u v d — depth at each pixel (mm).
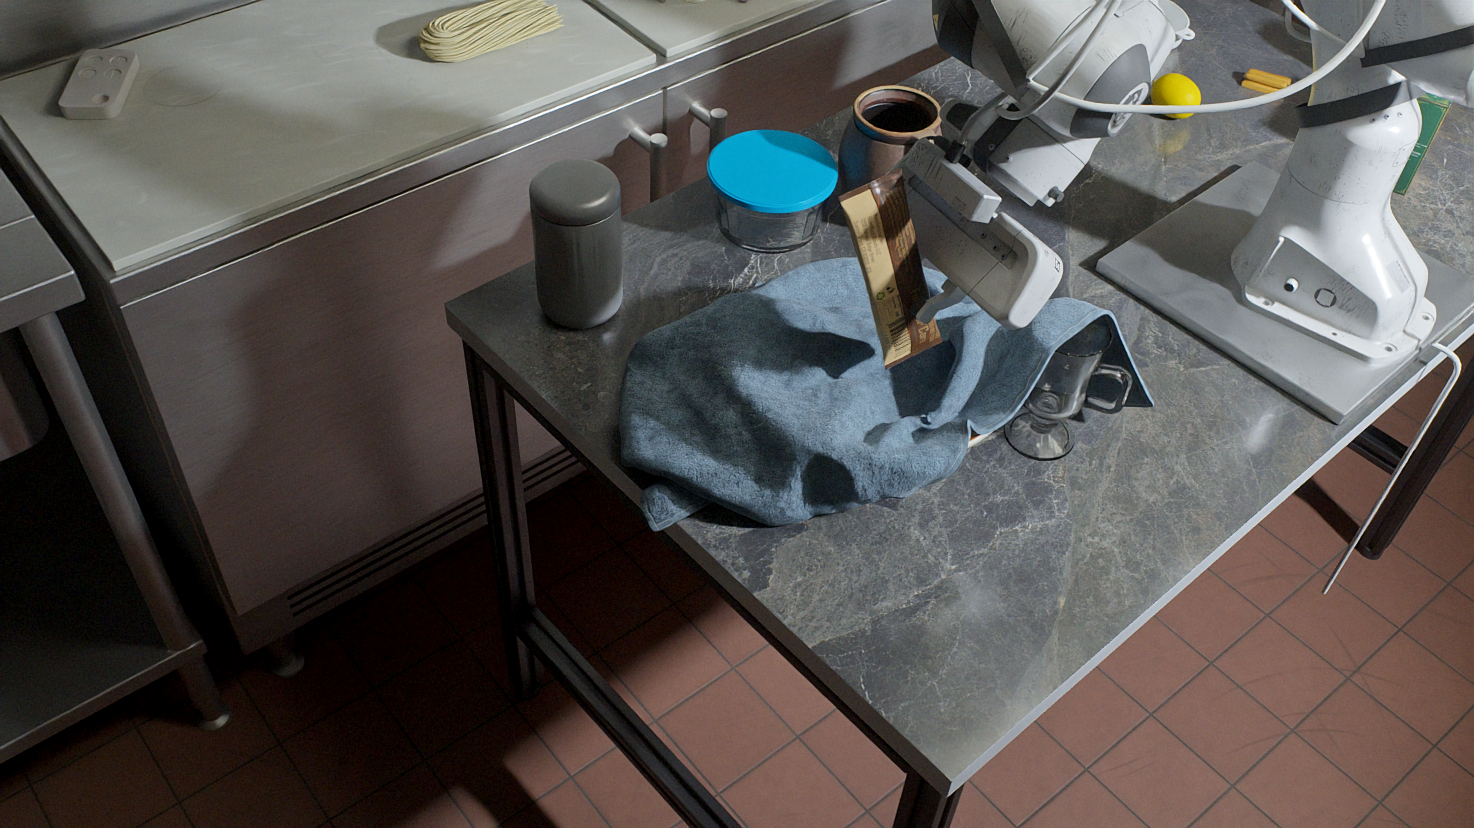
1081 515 1281
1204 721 2016
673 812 1875
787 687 2025
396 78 1584
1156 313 1491
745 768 1927
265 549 1706
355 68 1595
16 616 1816
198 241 1379
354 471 1727
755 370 1250
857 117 1481
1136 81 1032
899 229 1160
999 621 1191
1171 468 1329
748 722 1980
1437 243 1603
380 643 2047
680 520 1255
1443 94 1244
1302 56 1892
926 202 1202
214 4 1678
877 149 1477
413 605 2098
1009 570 1231
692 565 1294
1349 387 1397
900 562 1232
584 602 2117
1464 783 1962
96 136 1477
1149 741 1988
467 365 1510
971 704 1130
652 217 1571
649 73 1644
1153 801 1920
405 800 1870
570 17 1698
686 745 1949
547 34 1667
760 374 1250
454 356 1721
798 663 1217
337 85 1568
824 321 1295
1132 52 1023
